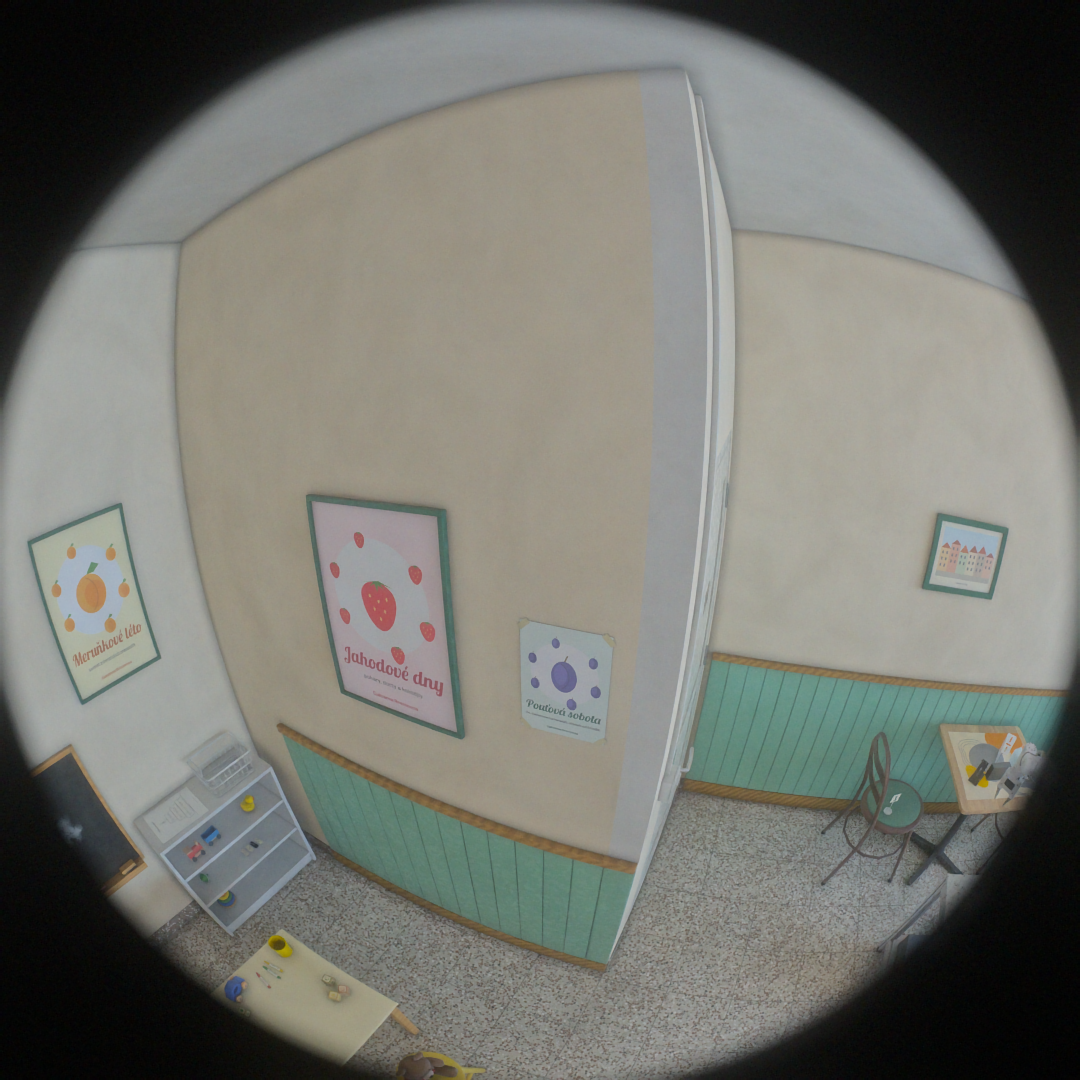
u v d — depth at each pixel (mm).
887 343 1563
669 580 942
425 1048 1110
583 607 1036
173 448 1518
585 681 1090
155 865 1348
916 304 1433
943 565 1702
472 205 848
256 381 1245
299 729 1724
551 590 1055
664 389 835
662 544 926
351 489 1200
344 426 1150
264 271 1118
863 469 1785
